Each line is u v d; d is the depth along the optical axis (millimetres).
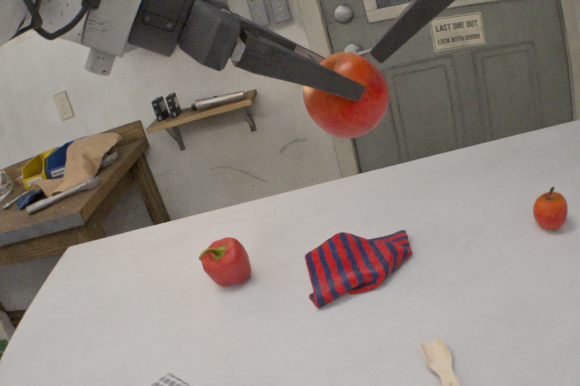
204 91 1656
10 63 1592
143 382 621
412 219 842
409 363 542
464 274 663
